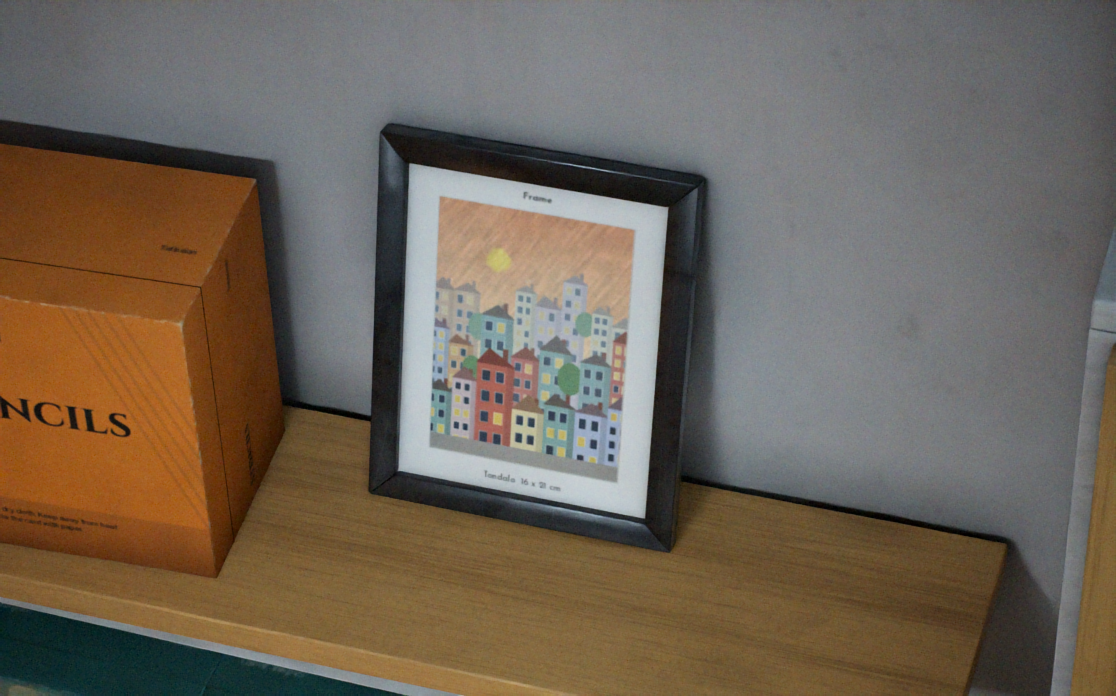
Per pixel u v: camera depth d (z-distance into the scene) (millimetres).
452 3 1920
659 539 2043
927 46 1836
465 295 2018
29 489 2035
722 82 1897
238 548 2066
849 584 2026
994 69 1833
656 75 1909
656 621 2008
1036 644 2117
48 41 2037
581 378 2018
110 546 2051
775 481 2093
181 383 1939
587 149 1961
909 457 2044
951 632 1993
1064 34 1803
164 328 1913
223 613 2024
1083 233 1888
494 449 2058
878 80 1862
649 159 1951
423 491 2080
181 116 2044
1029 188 1879
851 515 2072
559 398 2029
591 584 2033
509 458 2058
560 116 1951
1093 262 1900
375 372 2054
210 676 2176
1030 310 1938
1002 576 2050
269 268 2107
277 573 2049
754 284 1990
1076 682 1652
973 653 1980
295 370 2161
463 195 1989
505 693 1981
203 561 2038
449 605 2023
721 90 1901
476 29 1927
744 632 1998
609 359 2007
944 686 1960
